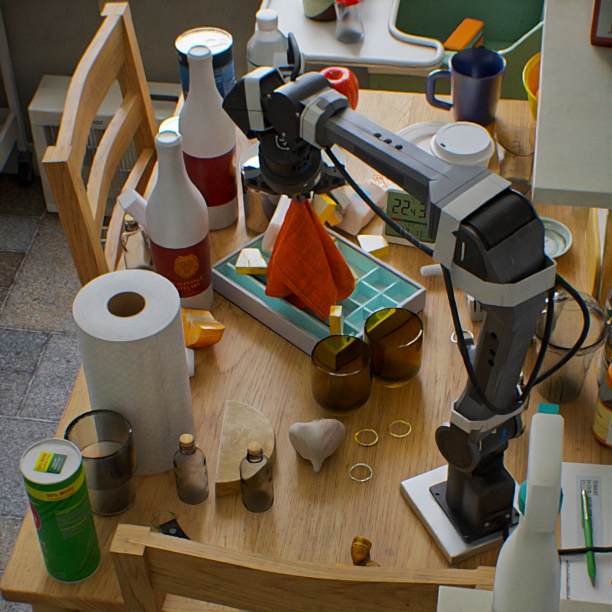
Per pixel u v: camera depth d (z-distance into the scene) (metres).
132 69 2.217
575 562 1.667
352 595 1.428
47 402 2.911
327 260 1.904
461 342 1.434
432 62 2.434
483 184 1.424
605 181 1.228
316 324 1.915
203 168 2.017
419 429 1.821
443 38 2.828
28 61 3.220
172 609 1.551
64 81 3.195
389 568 1.420
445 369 1.896
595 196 1.221
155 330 1.618
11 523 2.691
